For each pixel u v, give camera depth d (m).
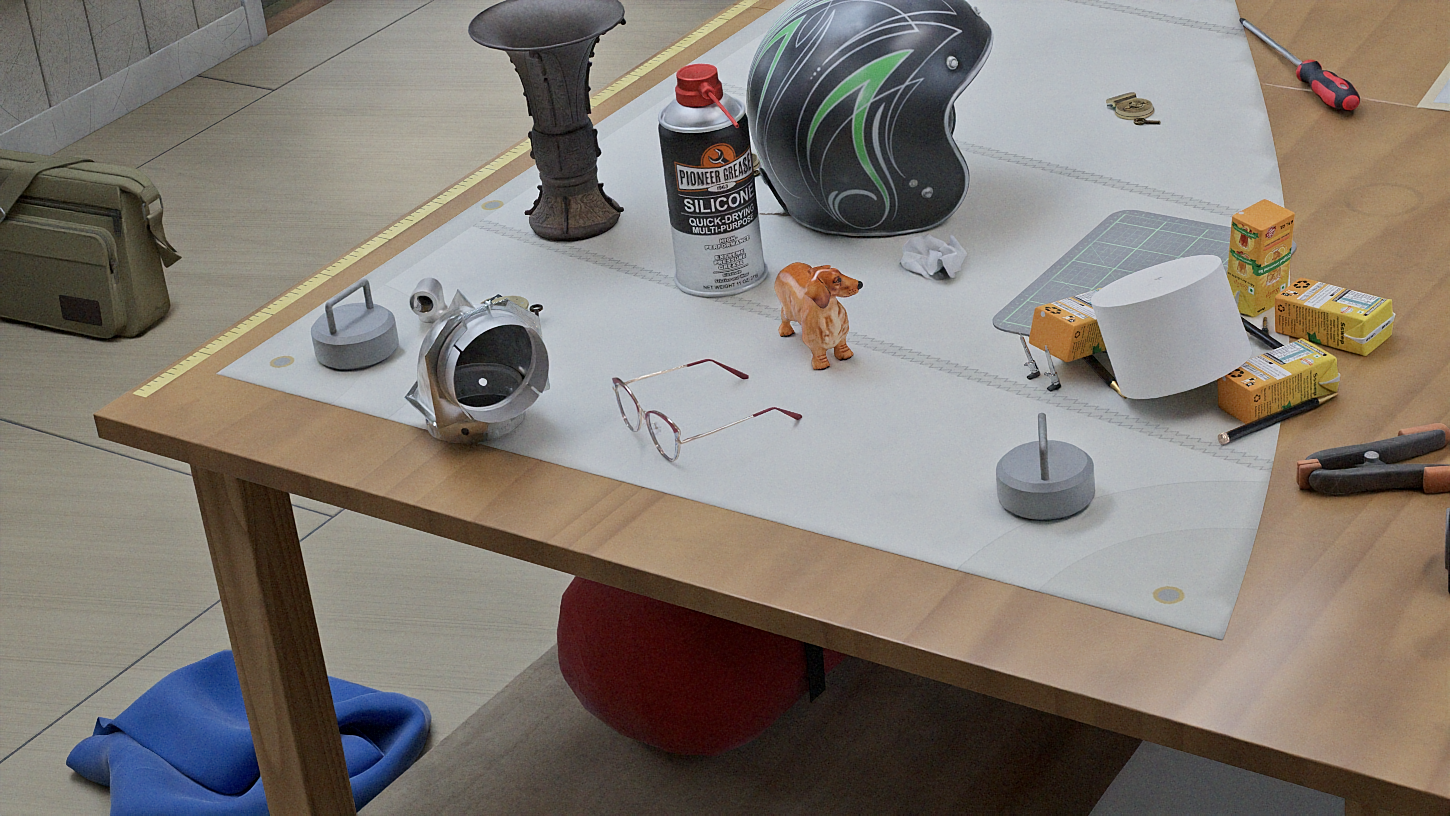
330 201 5.340
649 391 2.890
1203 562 2.511
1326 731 2.280
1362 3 3.583
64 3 5.634
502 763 3.408
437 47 5.969
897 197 3.100
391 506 2.763
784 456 2.748
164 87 5.898
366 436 2.871
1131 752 3.298
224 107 5.804
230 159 5.564
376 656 3.977
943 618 2.478
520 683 3.551
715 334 2.984
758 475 2.722
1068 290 2.981
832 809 3.263
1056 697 2.377
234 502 3.009
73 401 4.741
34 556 4.313
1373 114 3.291
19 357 4.905
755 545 2.614
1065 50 3.549
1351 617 2.415
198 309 4.996
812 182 3.104
